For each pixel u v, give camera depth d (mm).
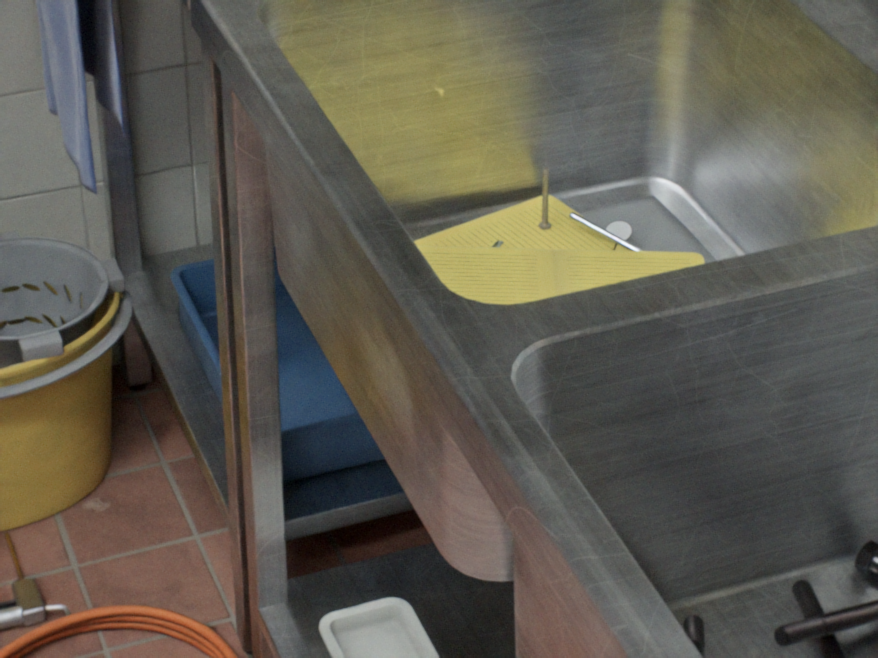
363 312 1677
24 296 2612
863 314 1501
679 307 1432
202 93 2659
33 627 2430
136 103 2630
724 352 1468
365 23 1888
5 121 2573
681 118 2058
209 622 2444
